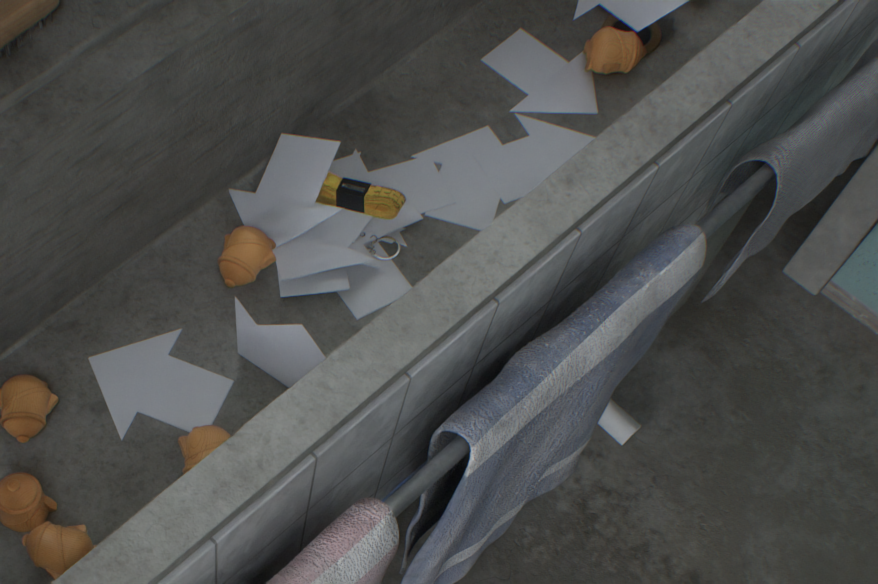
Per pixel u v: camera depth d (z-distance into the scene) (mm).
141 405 1029
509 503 1154
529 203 869
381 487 996
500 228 859
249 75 1019
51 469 1002
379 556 847
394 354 812
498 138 1167
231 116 1045
